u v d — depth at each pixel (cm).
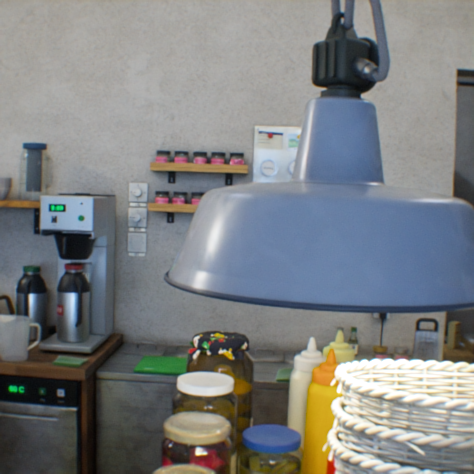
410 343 285.8
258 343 289.8
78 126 288.9
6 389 237.8
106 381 244.0
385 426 53.3
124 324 293.0
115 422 244.8
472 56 276.6
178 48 284.2
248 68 282.9
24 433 238.0
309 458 119.7
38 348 258.1
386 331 286.1
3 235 294.0
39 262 293.7
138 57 285.5
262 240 50.3
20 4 287.2
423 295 47.6
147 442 244.5
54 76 288.3
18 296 270.0
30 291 268.4
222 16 282.2
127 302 292.3
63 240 246.6
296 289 47.8
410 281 47.7
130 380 245.2
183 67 284.6
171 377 242.4
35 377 238.0
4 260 294.7
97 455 246.1
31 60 288.5
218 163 278.4
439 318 284.3
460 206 53.0
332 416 117.5
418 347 243.5
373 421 53.6
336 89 59.2
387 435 51.8
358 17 278.7
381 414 53.0
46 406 236.9
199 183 287.2
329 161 57.5
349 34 59.4
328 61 59.4
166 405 243.2
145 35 284.7
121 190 289.5
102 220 261.2
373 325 286.3
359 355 284.1
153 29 284.4
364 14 278.5
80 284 251.0
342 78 58.3
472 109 557.4
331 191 51.0
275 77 282.5
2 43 288.8
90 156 289.4
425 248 49.0
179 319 291.3
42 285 272.3
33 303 269.2
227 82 283.8
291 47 281.3
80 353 253.9
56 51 287.5
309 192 50.8
